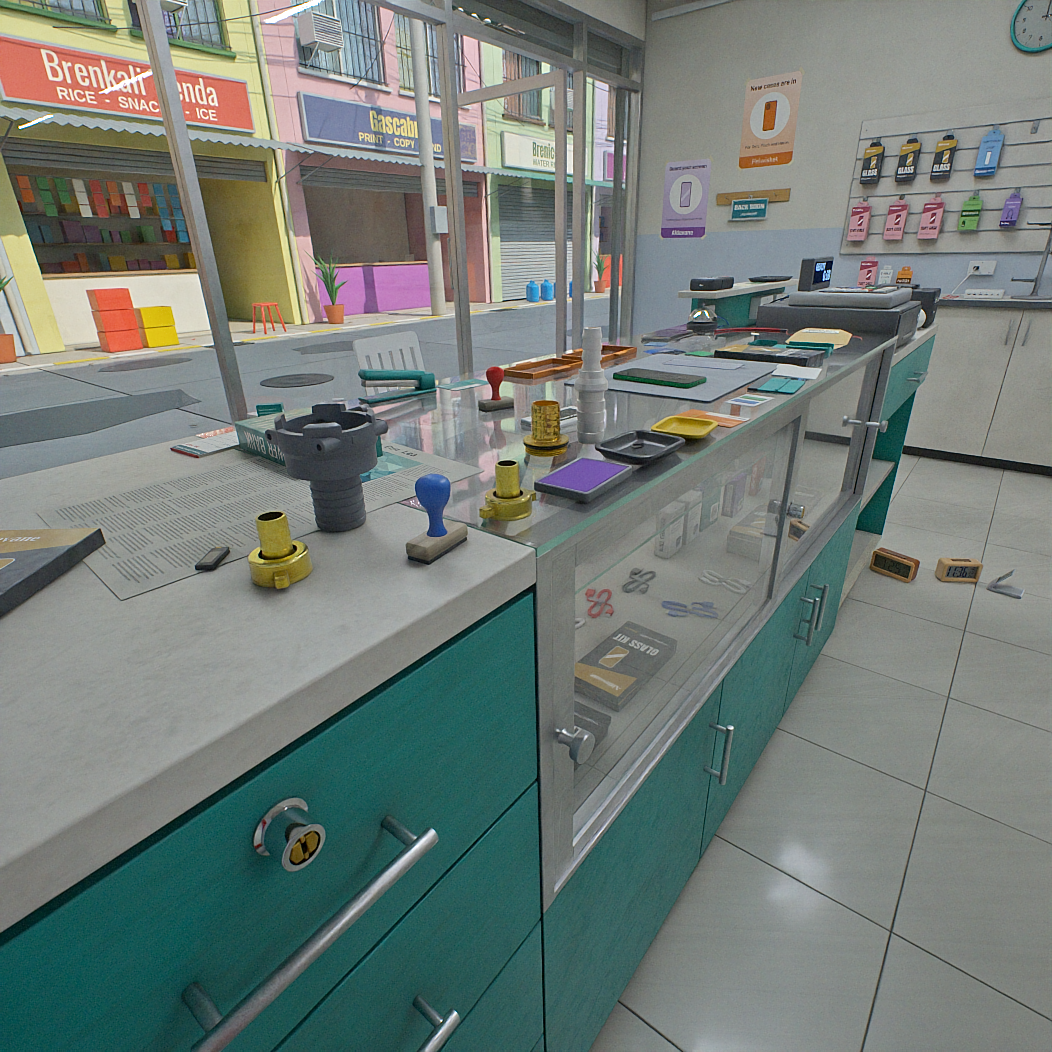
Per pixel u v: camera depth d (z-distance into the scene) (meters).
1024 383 3.141
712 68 3.902
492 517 0.515
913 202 3.488
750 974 1.061
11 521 0.534
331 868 0.374
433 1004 0.510
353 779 0.371
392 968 0.451
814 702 1.687
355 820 0.381
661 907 1.026
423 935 0.473
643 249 4.579
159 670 0.336
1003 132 3.166
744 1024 0.993
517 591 0.458
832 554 1.522
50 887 0.246
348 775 0.367
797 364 1.150
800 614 1.378
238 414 2.525
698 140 4.094
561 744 0.589
